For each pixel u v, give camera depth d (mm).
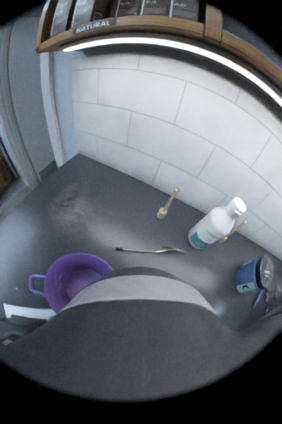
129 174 407
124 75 201
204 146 232
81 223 298
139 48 144
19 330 67
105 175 403
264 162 159
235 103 134
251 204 235
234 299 181
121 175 410
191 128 222
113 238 285
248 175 203
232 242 293
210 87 143
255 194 213
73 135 418
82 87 259
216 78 123
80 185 368
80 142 415
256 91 89
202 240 248
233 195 258
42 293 145
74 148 466
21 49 288
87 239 276
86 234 282
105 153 396
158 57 144
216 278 229
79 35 73
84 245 266
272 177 159
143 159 342
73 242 266
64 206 320
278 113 78
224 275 232
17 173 1455
